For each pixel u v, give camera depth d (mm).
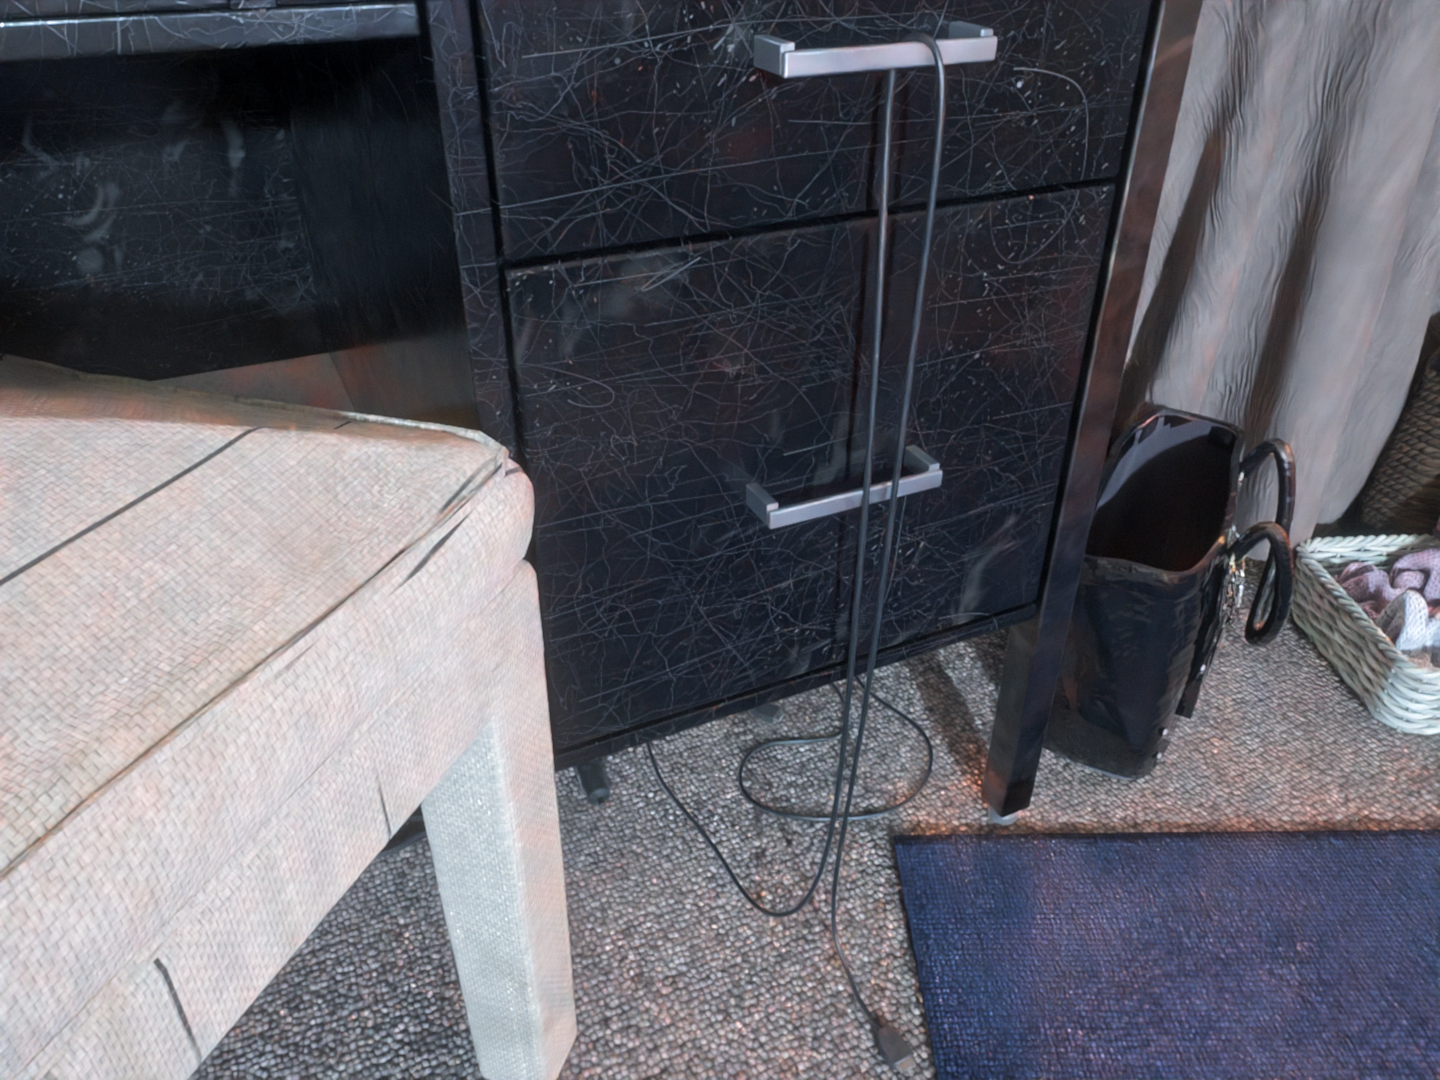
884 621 723
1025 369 667
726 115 505
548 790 612
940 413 654
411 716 462
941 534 706
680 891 854
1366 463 1177
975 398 661
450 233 486
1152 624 871
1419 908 838
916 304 550
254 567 405
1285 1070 729
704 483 603
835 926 787
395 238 621
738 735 1002
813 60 478
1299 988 781
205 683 357
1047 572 771
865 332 600
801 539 655
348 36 426
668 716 687
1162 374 1053
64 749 322
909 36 498
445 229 494
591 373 539
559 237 498
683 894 852
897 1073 730
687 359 559
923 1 520
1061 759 979
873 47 488
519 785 571
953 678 1072
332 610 399
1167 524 1078
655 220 515
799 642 698
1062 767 971
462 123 458
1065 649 923
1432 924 827
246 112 1043
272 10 411
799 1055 740
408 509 456
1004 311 637
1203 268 999
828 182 545
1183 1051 740
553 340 522
